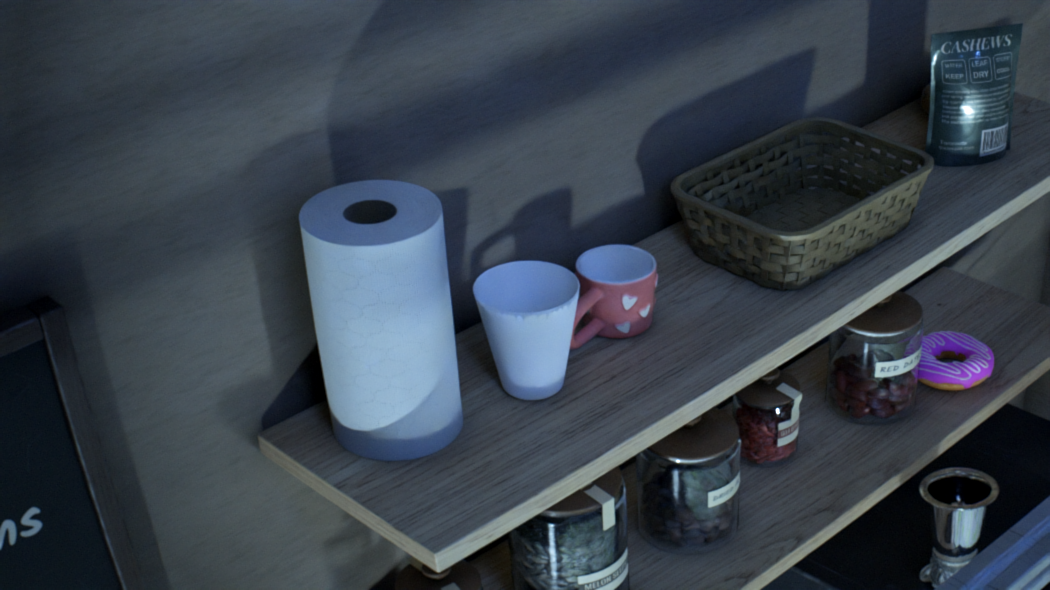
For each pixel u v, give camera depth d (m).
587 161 1.564
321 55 1.268
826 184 1.763
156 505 1.276
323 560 1.458
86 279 1.155
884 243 1.661
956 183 1.784
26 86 1.063
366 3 1.286
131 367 1.214
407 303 1.241
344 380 1.274
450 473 1.297
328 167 1.313
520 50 1.442
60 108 1.092
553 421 1.369
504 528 1.258
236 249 1.263
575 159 1.550
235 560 1.367
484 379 1.423
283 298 1.320
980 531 1.751
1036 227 2.403
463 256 1.474
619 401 1.399
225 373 1.294
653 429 1.371
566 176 1.548
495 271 1.393
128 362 1.210
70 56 1.085
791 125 1.729
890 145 1.697
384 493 1.268
